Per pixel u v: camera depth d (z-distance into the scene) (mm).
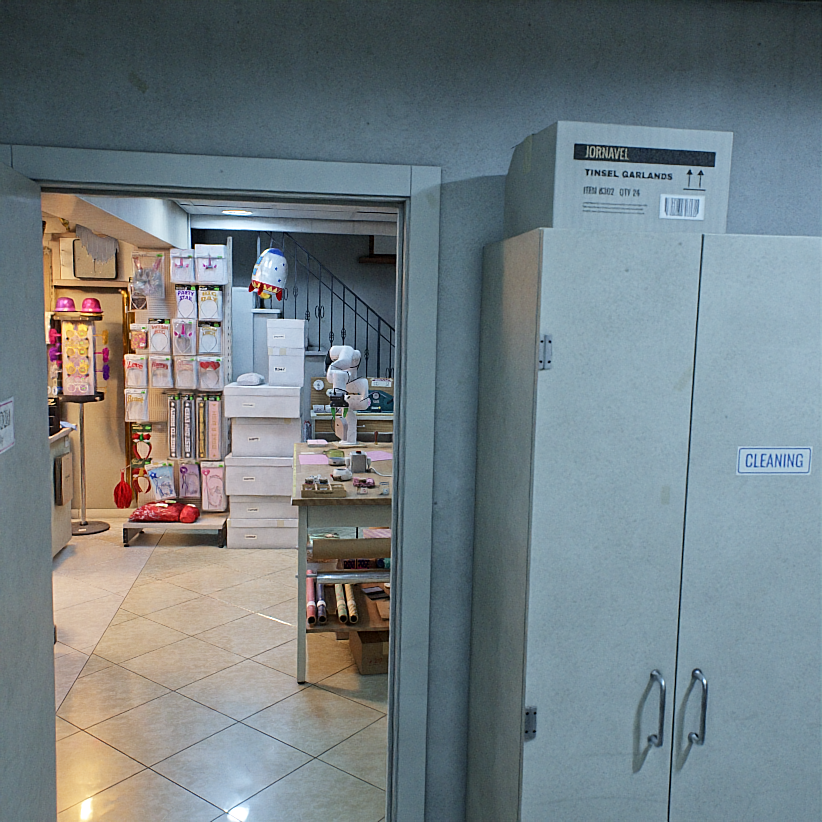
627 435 1517
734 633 1594
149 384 6250
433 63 1857
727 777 1629
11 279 1538
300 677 3887
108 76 1769
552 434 1497
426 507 1964
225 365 6251
